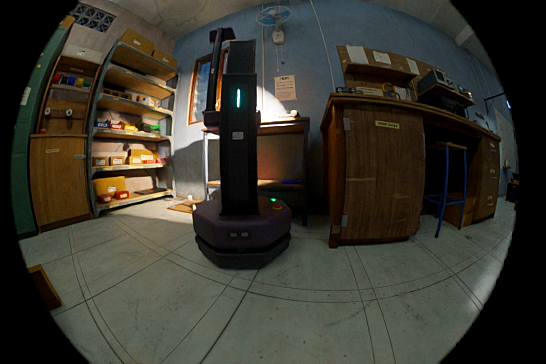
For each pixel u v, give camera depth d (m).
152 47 1.154
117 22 0.574
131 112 1.416
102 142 1.102
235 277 0.531
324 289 0.434
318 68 1.269
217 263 0.558
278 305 0.383
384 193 0.608
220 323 0.296
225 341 0.231
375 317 0.238
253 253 0.561
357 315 0.275
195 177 1.838
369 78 1.098
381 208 0.617
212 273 0.543
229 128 0.597
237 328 0.284
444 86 0.518
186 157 1.862
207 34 1.630
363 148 0.627
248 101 0.596
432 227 0.619
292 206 1.495
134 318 0.201
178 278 0.471
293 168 1.459
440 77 0.499
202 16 1.414
